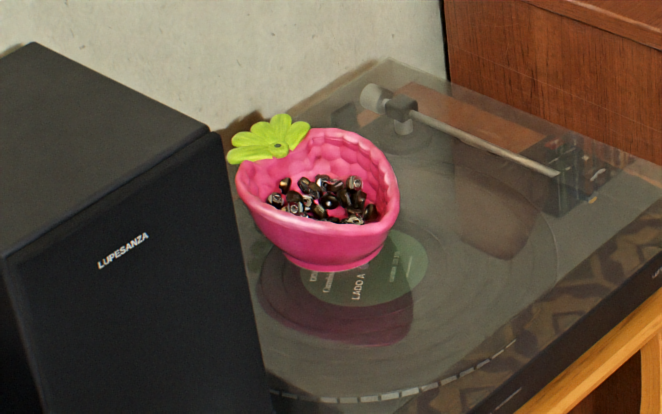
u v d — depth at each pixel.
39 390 1.023
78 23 1.385
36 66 1.141
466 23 1.695
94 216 1.000
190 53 1.494
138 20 1.435
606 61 1.591
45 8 1.353
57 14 1.365
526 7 1.628
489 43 1.687
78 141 1.061
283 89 1.601
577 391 1.324
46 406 1.030
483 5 1.667
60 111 1.092
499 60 1.688
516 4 1.635
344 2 1.629
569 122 1.663
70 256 0.993
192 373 1.107
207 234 1.078
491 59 1.695
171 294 1.069
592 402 1.845
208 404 1.128
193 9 1.481
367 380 1.244
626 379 1.788
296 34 1.592
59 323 1.002
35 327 0.988
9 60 1.151
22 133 1.073
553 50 1.631
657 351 1.524
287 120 1.368
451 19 1.707
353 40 1.656
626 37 1.548
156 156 1.043
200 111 1.526
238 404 1.152
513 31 1.656
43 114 1.090
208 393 1.125
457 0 1.688
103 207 1.005
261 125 1.364
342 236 1.253
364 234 1.249
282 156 1.341
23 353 1.009
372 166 1.332
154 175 1.030
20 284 0.971
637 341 1.371
